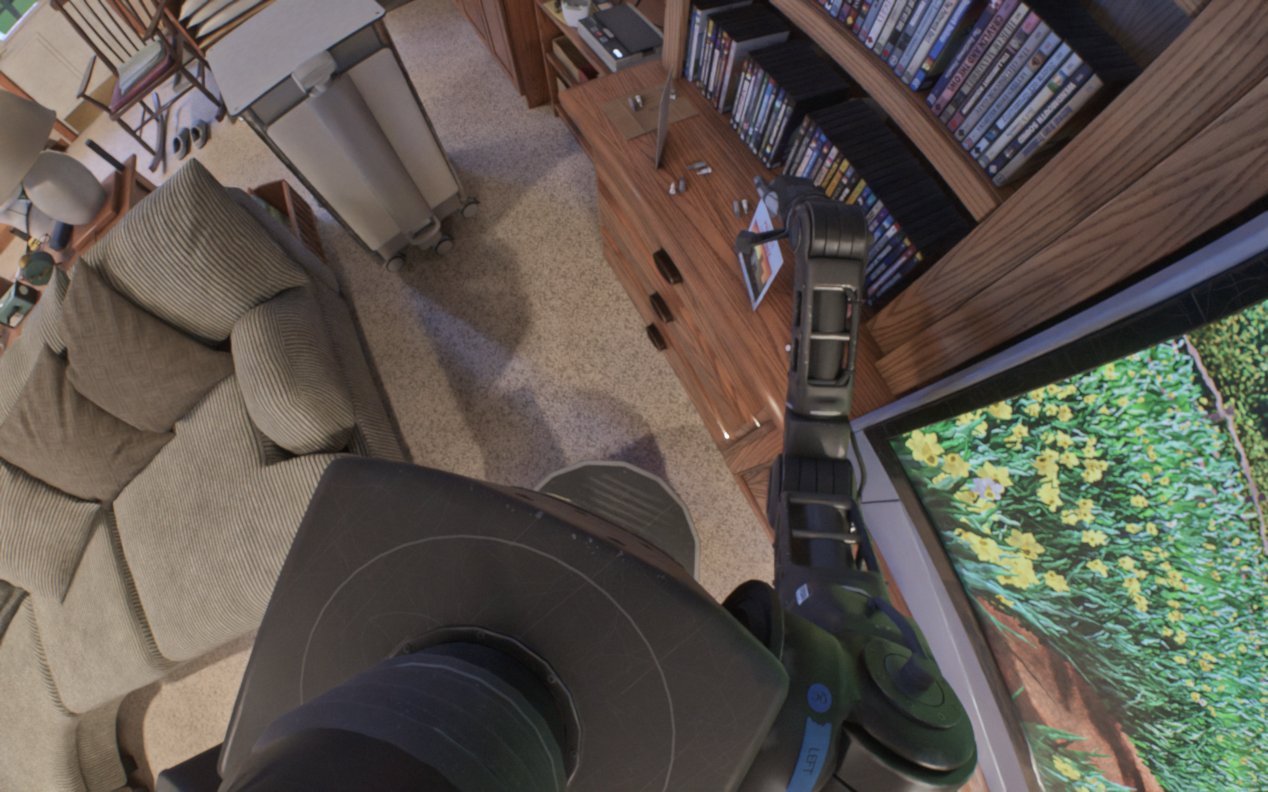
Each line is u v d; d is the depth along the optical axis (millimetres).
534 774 87
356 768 56
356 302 1614
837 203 403
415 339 1581
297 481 1007
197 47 1918
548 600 136
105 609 933
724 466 1489
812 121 680
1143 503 248
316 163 962
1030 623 424
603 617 135
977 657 547
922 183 655
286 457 1117
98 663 901
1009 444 374
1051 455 328
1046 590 385
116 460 911
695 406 1423
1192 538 210
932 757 138
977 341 540
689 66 888
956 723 151
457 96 1811
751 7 741
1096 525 301
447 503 142
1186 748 221
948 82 428
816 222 389
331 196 1074
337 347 1268
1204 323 163
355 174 1072
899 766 137
